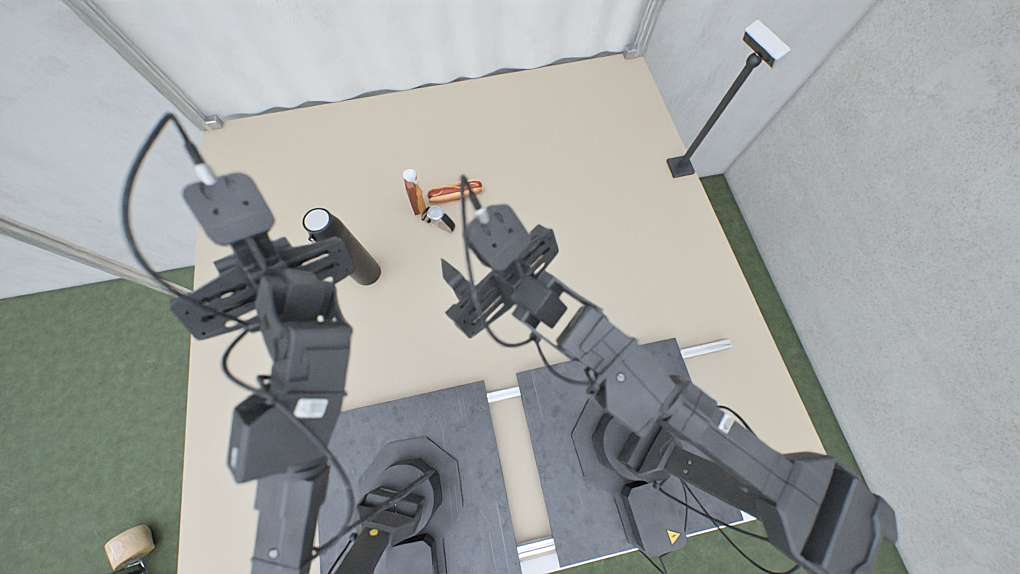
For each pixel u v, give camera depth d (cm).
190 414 81.5
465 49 104.0
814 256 158.8
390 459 75.1
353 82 106.5
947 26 104.9
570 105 108.9
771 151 170.6
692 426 33.1
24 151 112.0
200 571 72.1
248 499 76.0
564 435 77.2
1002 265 102.8
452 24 97.5
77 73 94.7
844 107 135.8
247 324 28.7
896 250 127.7
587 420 77.3
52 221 141.1
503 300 40.8
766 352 85.2
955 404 119.4
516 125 106.6
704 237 94.8
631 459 62.8
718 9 112.2
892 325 133.4
